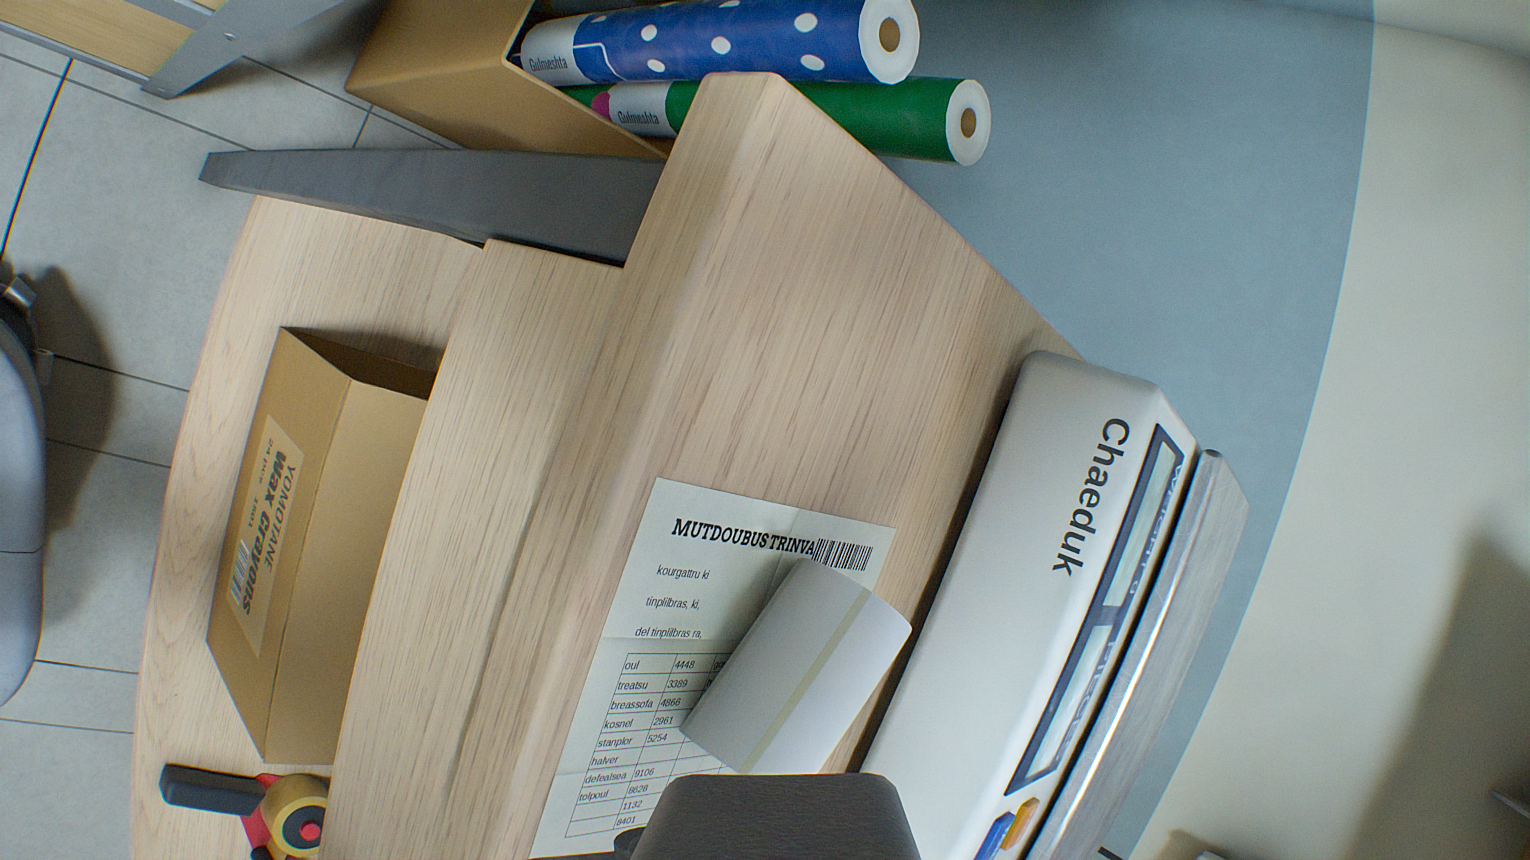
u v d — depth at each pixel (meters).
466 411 0.286
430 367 0.895
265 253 0.712
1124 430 0.295
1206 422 0.661
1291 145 0.642
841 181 0.231
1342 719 0.531
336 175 0.437
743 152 0.202
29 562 0.541
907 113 0.584
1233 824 0.565
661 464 0.212
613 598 0.213
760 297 0.221
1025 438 0.319
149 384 0.806
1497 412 0.491
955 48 0.898
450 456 0.287
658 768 0.248
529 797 0.210
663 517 0.218
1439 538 0.510
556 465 0.218
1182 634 0.423
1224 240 0.675
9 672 0.532
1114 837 0.626
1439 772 0.464
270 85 0.812
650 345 0.205
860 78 0.506
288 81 0.827
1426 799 0.465
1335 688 0.542
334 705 0.656
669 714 0.244
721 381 0.220
